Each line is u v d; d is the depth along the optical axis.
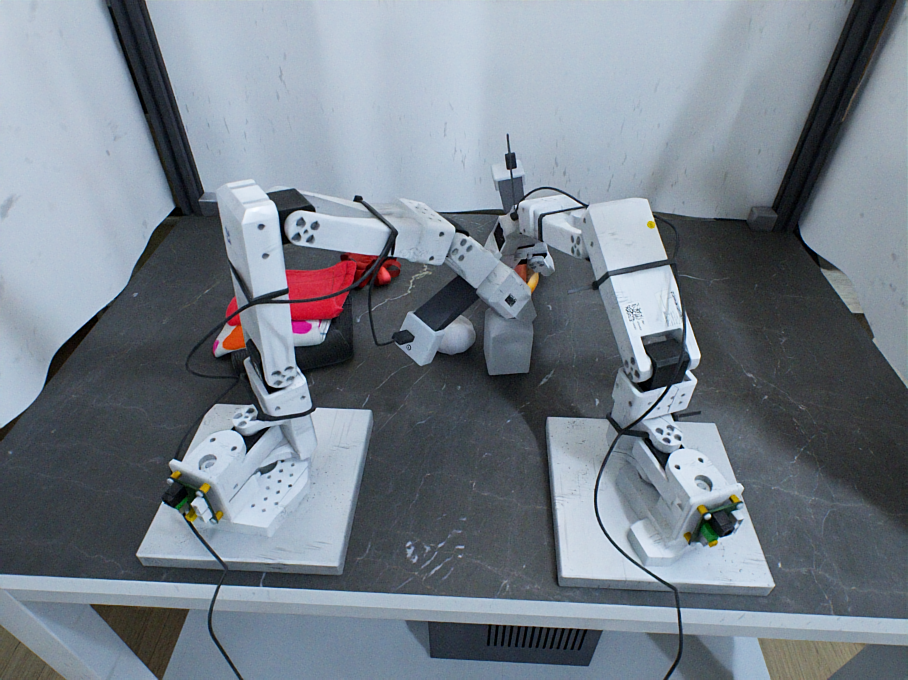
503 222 0.623
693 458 0.440
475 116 0.816
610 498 0.499
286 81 0.803
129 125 0.795
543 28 0.737
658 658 0.884
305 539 0.469
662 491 0.449
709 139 0.822
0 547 0.483
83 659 0.616
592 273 0.783
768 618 0.451
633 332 0.433
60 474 0.537
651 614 0.456
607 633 0.912
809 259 0.811
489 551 0.481
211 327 0.696
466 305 0.520
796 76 0.756
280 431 0.488
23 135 0.591
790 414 0.595
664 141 0.838
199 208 0.887
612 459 0.530
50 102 0.629
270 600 0.473
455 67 0.770
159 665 1.091
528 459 0.552
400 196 0.911
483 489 0.527
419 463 0.548
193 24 0.760
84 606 0.614
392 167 0.881
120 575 0.465
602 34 0.739
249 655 0.886
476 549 0.483
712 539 0.409
